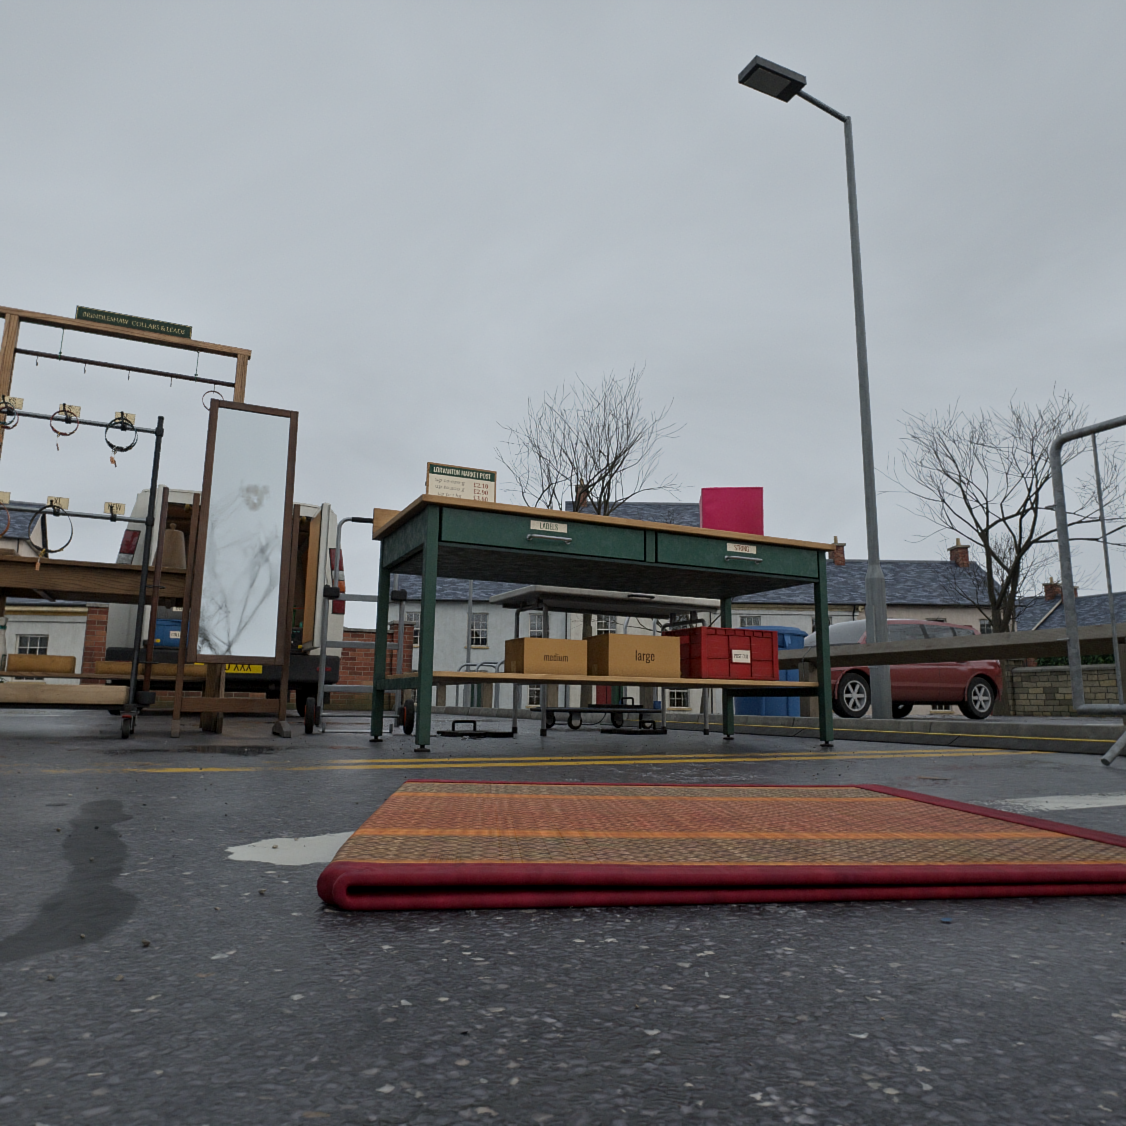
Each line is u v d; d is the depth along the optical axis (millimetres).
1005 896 690
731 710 3924
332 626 7019
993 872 693
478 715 9415
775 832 907
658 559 3091
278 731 3548
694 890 669
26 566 3711
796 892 671
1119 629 3260
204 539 3560
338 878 629
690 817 1014
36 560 3702
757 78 7682
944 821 1021
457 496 3555
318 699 4005
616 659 3148
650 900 653
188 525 8099
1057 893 695
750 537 3261
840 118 8096
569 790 1304
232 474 3692
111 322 3955
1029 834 919
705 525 3632
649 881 658
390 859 696
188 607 3497
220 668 3903
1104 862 752
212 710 3483
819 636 3394
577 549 2950
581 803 1136
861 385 7617
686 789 1361
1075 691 2653
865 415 7551
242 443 3748
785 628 5966
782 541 3328
